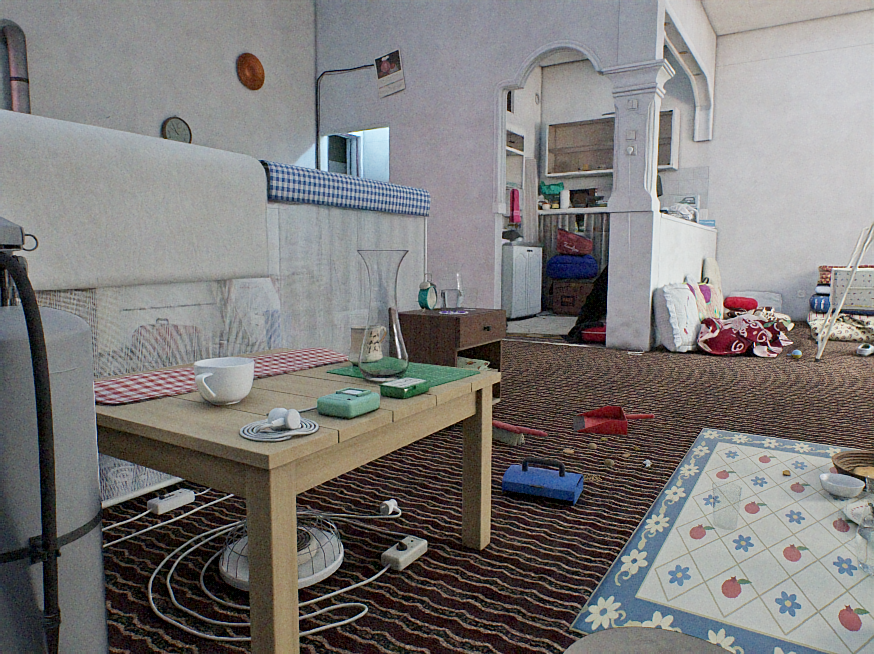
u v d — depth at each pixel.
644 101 4.376
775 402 2.921
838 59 6.419
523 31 4.809
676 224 5.134
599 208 7.534
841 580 1.300
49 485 0.708
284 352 1.590
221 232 1.823
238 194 1.862
